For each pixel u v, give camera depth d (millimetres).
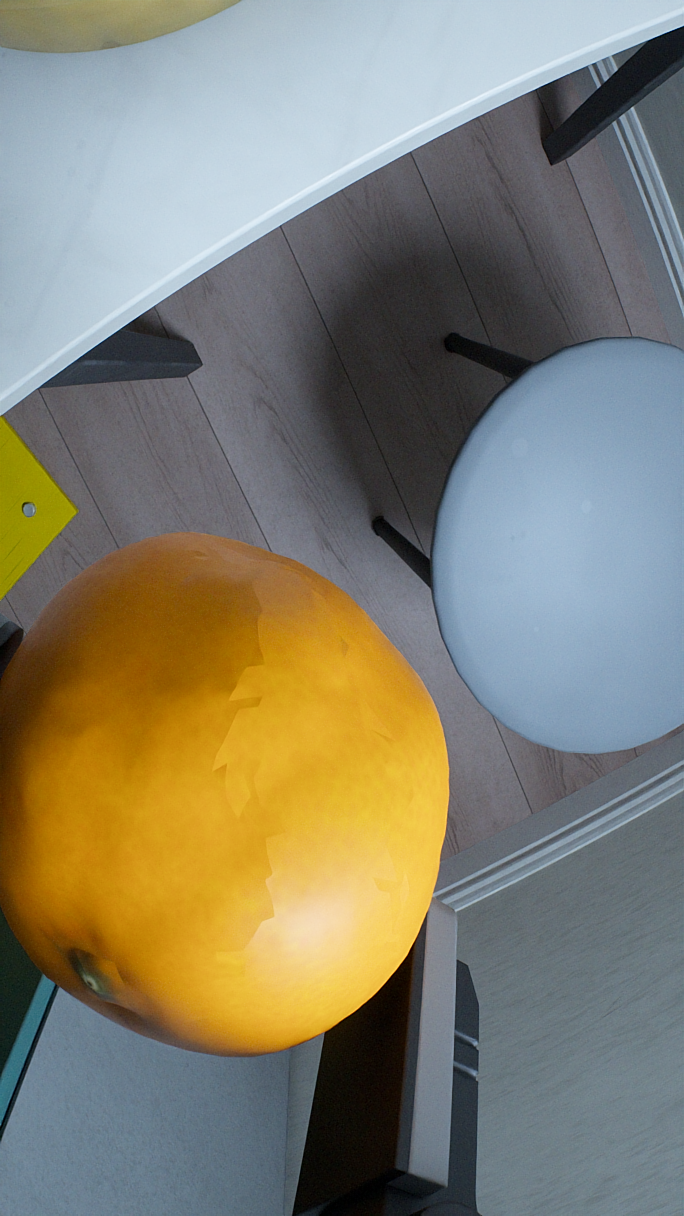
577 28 189
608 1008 767
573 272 897
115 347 535
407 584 1009
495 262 891
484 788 1107
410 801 68
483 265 891
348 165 200
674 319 885
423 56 191
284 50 189
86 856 59
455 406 942
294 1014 64
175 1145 598
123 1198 496
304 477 961
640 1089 657
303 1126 827
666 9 187
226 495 963
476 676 558
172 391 921
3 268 203
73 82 188
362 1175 63
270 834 59
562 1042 760
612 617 551
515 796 1114
